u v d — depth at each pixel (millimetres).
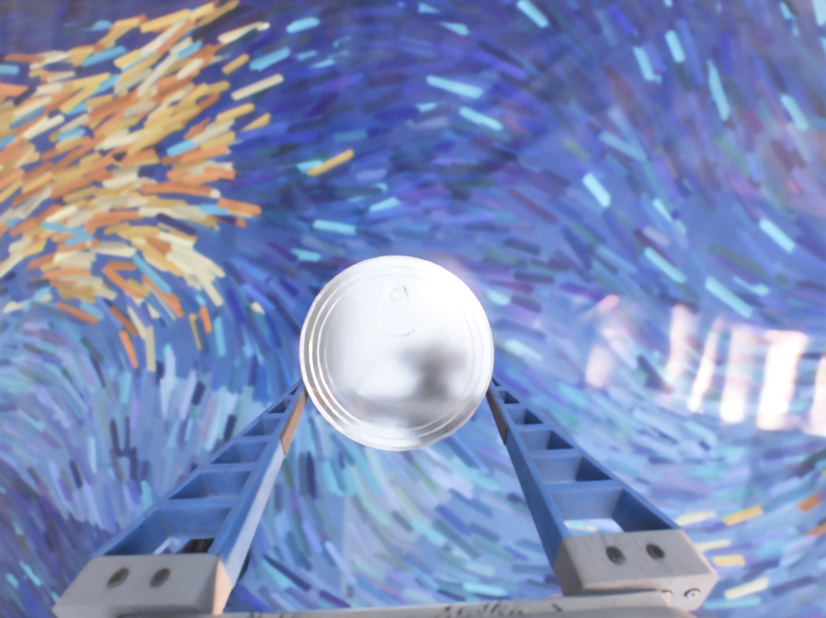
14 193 299
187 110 283
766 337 250
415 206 270
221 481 119
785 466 252
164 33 283
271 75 276
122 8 286
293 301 280
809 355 248
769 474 253
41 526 306
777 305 249
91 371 297
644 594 80
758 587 255
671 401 257
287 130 276
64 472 302
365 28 269
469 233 267
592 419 263
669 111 252
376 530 279
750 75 246
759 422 252
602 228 258
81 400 299
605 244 258
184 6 281
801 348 249
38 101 295
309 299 279
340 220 275
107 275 293
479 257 267
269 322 282
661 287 256
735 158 249
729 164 249
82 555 303
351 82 271
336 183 274
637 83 253
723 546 257
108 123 289
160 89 285
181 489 110
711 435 256
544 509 102
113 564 86
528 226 263
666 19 250
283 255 280
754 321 251
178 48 282
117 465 297
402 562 278
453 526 274
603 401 262
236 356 285
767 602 255
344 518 281
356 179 273
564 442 128
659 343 257
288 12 274
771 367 251
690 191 252
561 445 130
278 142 277
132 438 295
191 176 284
